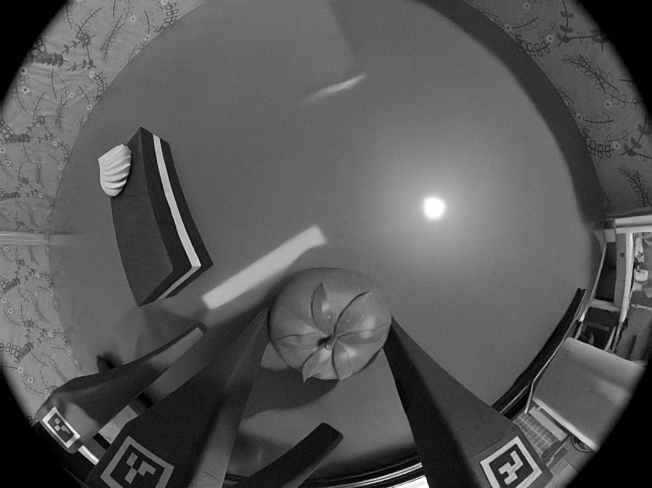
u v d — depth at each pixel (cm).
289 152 12.5
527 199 11.1
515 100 11.3
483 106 11.6
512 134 11.3
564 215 10.4
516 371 10.4
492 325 11.1
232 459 12.0
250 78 13.0
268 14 13.6
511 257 11.2
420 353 6.6
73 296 15.3
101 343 14.0
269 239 12.4
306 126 12.5
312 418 11.8
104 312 13.8
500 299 11.2
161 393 12.8
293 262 12.3
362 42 12.5
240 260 12.5
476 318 11.3
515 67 11.1
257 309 12.3
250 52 13.2
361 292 8.3
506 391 10.3
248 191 12.6
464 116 11.8
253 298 12.4
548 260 10.7
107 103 16.2
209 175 12.8
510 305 11.0
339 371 7.5
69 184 16.8
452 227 11.7
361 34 12.6
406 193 11.9
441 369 5.4
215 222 12.7
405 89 12.1
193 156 13.0
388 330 8.5
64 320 17.3
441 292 11.6
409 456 10.6
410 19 12.4
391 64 12.3
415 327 11.6
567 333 7.3
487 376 10.8
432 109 12.0
